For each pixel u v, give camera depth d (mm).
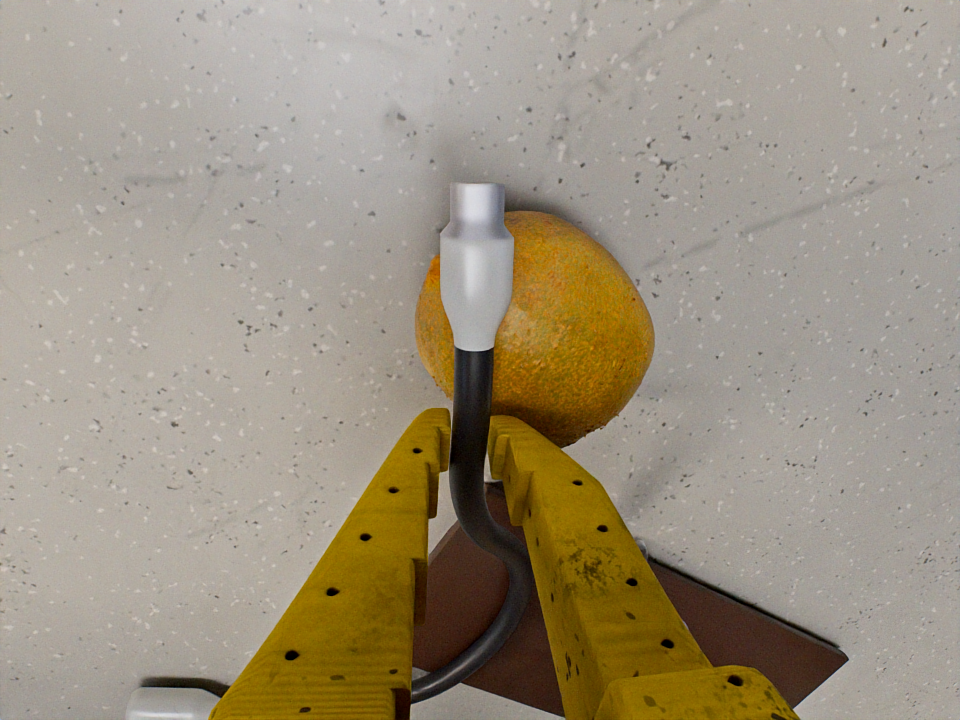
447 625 205
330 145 144
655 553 212
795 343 183
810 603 233
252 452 177
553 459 112
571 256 127
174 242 150
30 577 186
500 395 131
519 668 218
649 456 194
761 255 170
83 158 139
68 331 156
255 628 205
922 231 172
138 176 142
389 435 180
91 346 158
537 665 219
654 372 181
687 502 204
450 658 212
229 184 145
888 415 199
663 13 141
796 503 210
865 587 233
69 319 154
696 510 206
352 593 86
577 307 125
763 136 156
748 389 188
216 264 153
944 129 161
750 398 189
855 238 171
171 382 165
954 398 199
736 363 183
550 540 99
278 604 202
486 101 144
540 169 153
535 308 123
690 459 197
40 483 173
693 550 214
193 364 163
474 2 136
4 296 150
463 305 103
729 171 158
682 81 148
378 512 99
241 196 147
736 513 209
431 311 131
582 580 92
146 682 210
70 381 161
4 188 140
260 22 132
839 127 157
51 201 142
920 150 162
